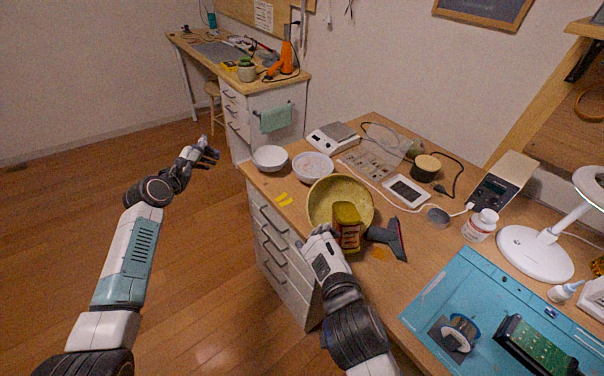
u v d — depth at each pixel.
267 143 1.588
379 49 1.077
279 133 1.602
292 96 1.491
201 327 1.157
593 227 0.766
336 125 0.966
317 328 1.182
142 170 1.883
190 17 1.998
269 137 1.569
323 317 1.188
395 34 0.998
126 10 1.747
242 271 1.361
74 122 1.931
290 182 0.798
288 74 1.424
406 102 1.078
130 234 0.431
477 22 0.772
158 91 2.165
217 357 1.078
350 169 0.861
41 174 1.794
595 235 0.714
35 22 1.529
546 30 0.679
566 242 0.690
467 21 0.804
